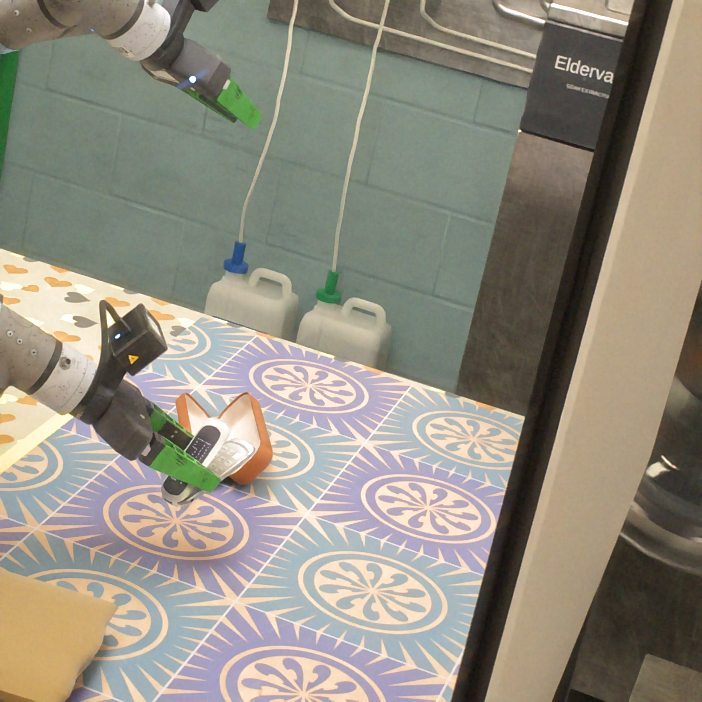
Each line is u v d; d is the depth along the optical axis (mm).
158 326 1822
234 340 2439
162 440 1805
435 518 2059
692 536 2886
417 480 2143
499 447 2276
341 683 1703
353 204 4051
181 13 1811
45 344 1773
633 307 1249
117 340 1794
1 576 1695
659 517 2903
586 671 3052
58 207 4327
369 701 1684
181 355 2357
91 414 1801
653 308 1473
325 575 1889
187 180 4186
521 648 1176
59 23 1790
